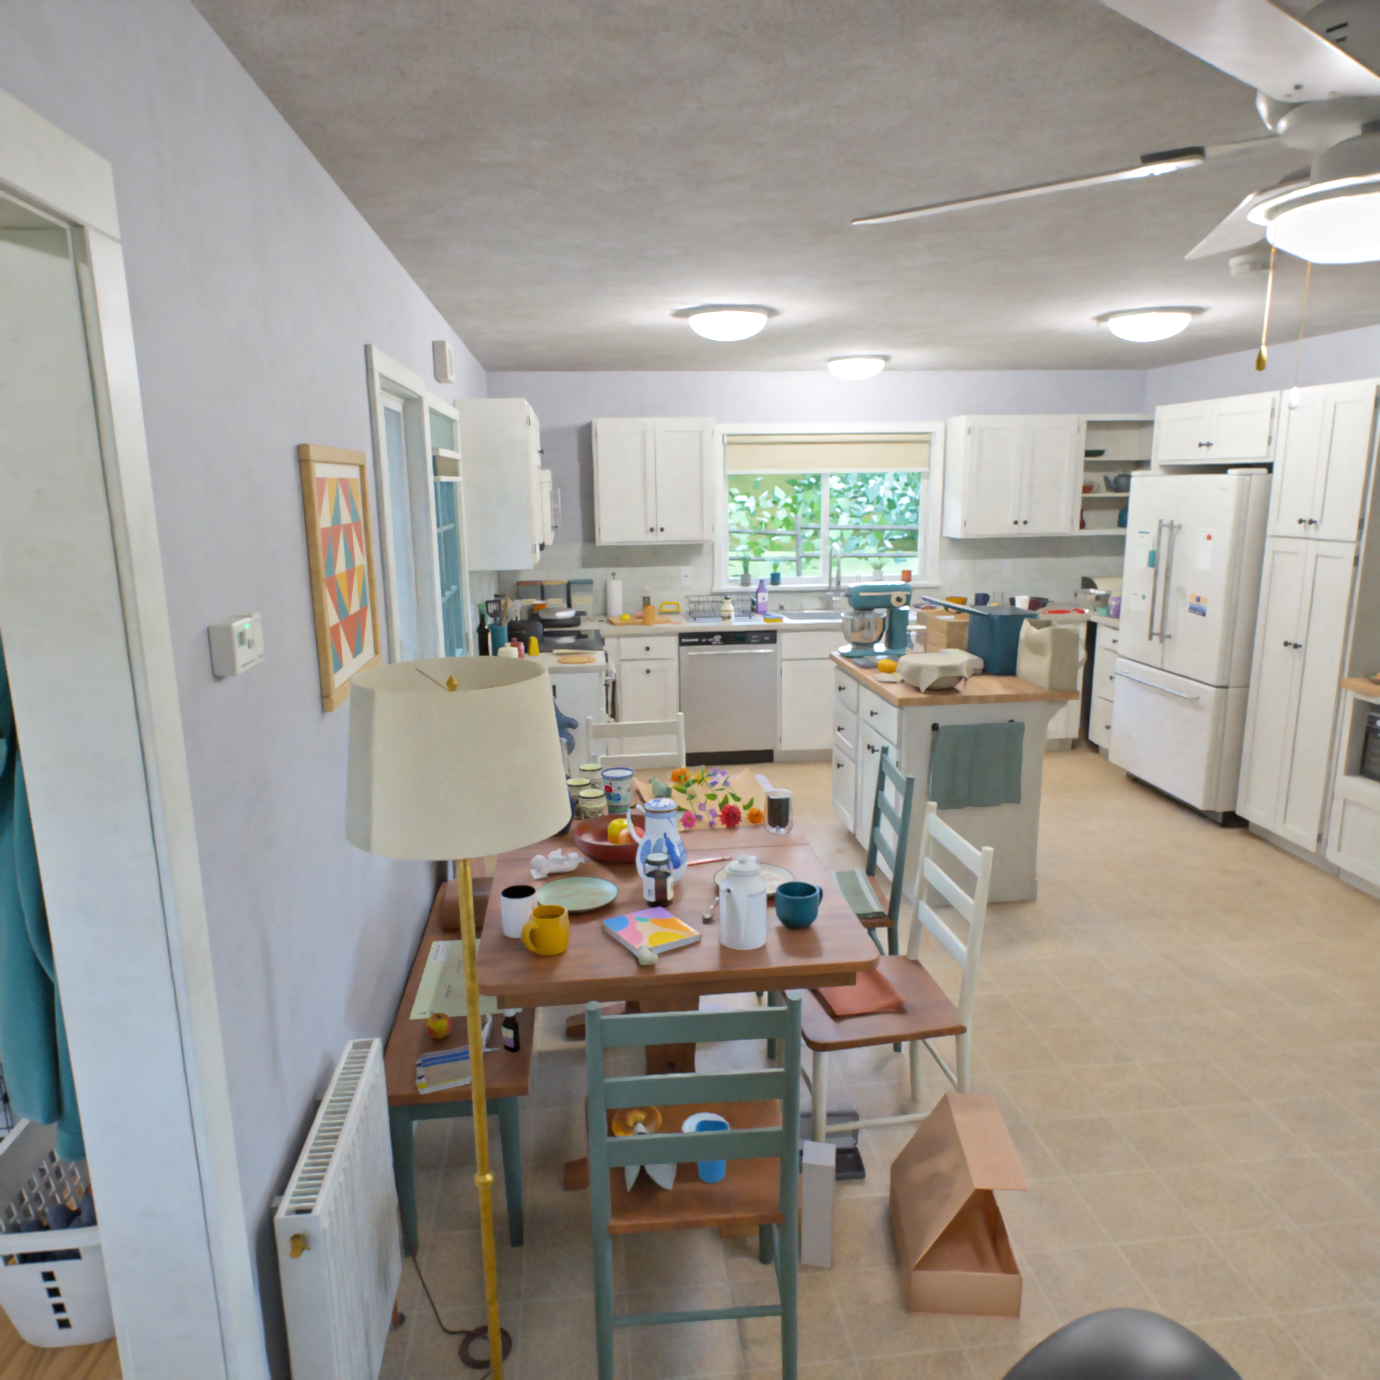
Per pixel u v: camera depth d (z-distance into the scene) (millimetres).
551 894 2465
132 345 1141
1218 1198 2459
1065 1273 2234
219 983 1383
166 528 1261
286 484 1793
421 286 3457
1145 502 5363
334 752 2067
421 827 1343
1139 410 6610
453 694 1328
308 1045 1802
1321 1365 1995
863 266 3233
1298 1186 2496
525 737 1390
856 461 6485
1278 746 4609
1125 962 3655
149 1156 1267
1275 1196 2463
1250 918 4002
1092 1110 2806
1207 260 3215
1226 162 2204
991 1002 3390
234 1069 1429
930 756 4018
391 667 1545
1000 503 6311
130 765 1160
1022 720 4028
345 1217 1612
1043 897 4229
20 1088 1356
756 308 3982
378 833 1364
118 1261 1294
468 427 4427
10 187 910
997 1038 3172
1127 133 2008
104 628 1124
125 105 1187
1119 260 3197
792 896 2340
